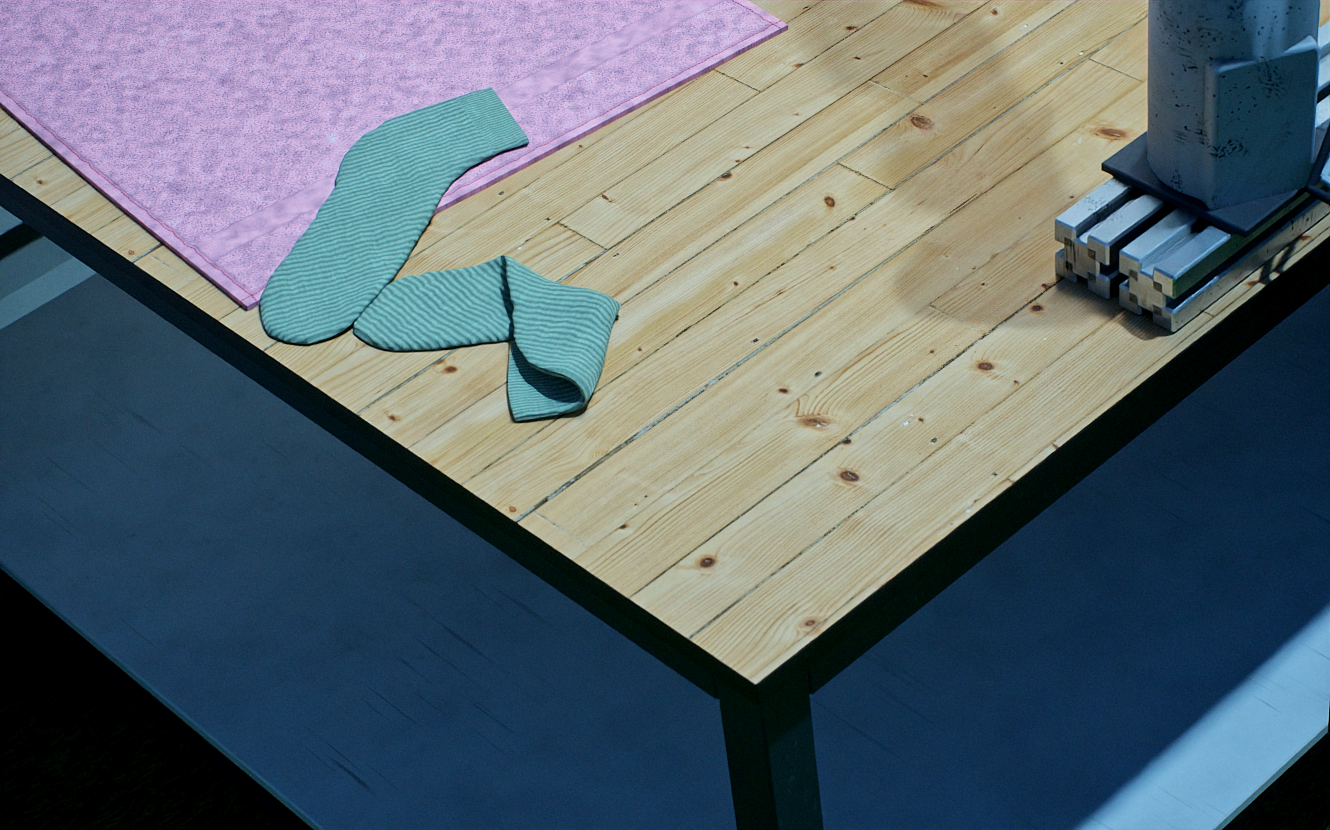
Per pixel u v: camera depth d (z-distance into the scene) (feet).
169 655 7.157
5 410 7.993
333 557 7.375
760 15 5.954
